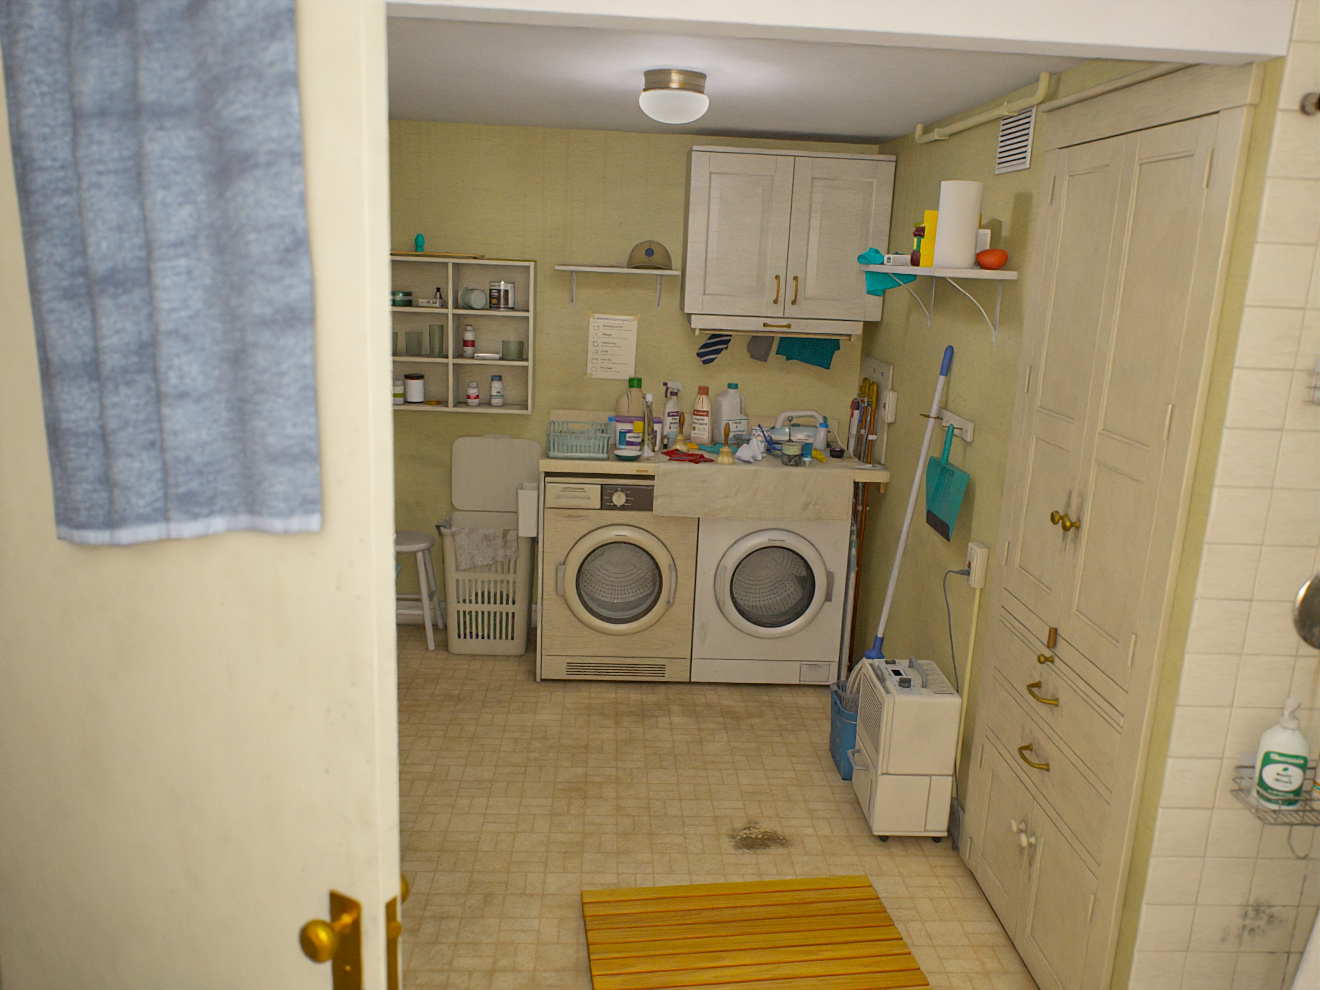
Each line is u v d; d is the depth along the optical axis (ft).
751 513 13.086
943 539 11.004
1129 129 7.148
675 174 14.162
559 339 14.598
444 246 14.224
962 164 10.778
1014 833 8.810
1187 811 6.637
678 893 9.032
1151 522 6.717
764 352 14.286
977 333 10.183
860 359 14.874
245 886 4.714
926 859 9.946
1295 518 6.209
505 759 11.512
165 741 4.806
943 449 10.414
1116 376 7.294
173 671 4.679
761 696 13.478
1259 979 6.965
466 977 8.056
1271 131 5.718
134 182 4.166
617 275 14.435
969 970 8.401
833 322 13.682
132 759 4.961
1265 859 6.750
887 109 10.893
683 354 14.738
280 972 4.706
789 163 13.197
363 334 3.762
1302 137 5.691
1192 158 6.421
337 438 3.921
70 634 5.020
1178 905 6.801
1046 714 8.196
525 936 8.568
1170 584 6.510
